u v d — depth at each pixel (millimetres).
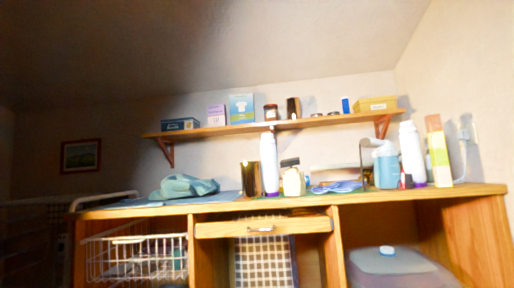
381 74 1432
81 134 1598
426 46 1116
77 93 1518
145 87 1490
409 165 886
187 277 1378
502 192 767
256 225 849
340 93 1445
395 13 1105
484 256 857
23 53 1232
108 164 1549
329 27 1158
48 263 1508
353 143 1399
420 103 1198
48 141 1618
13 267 1530
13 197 1593
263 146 946
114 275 952
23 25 1094
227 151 1475
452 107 983
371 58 1343
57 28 1113
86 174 1557
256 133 1469
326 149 1411
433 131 840
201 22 1111
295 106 1337
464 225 940
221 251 1239
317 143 1421
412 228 1283
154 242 1283
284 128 1407
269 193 920
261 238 998
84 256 957
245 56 1299
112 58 1280
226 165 1464
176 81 1453
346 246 1308
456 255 998
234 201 886
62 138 1610
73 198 1095
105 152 1563
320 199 825
